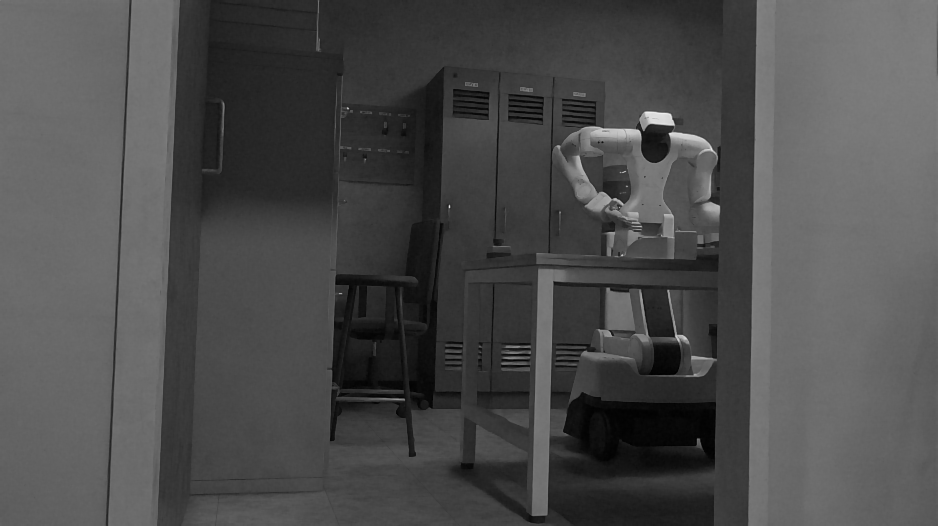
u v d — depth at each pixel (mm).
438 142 4608
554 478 2858
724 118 1658
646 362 3208
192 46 1849
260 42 2617
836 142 1609
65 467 1264
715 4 5499
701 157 3451
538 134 4665
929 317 1648
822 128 1602
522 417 4283
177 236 1649
